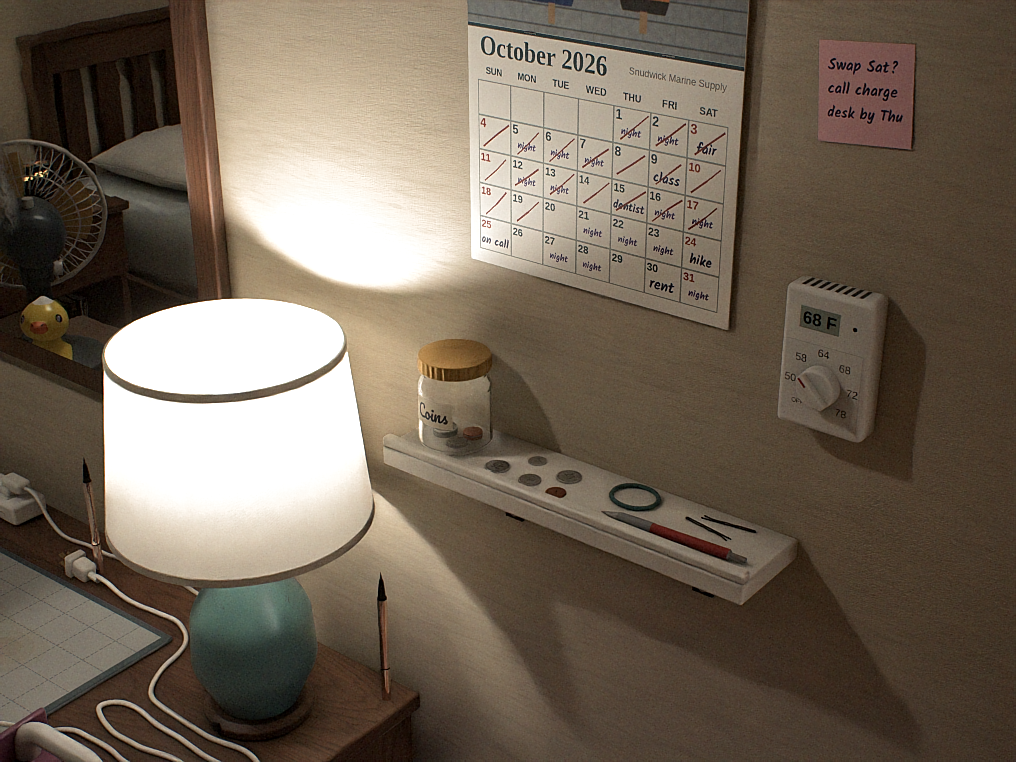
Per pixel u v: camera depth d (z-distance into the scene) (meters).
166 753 1.551
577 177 1.289
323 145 1.481
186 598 1.823
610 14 1.210
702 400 1.292
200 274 1.645
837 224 1.151
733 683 1.383
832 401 1.165
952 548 1.186
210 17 1.521
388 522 1.620
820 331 1.160
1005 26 1.018
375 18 1.379
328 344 1.529
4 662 1.695
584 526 1.300
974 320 1.107
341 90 1.439
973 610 1.193
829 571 1.270
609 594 1.445
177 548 1.394
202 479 1.366
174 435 1.355
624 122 1.238
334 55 1.429
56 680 1.664
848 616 1.273
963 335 1.117
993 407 1.121
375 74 1.403
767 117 1.158
